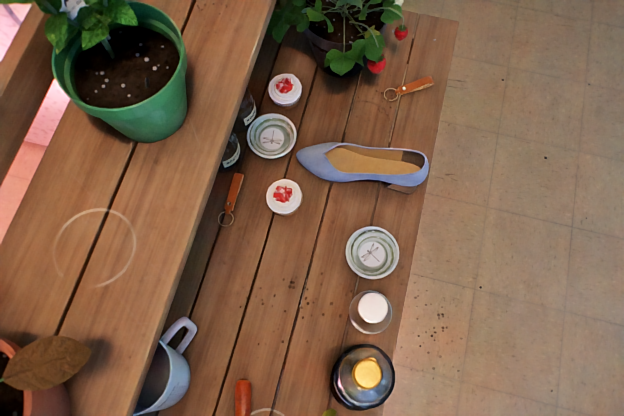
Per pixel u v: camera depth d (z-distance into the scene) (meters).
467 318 1.762
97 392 0.480
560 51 2.132
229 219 0.983
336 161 1.018
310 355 0.900
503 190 1.922
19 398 0.397
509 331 1.749
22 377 0.362
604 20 2.187
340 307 0.929
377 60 0.961
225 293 0.935
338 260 0.958
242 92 0.600
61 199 0.544
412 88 1.073
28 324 0.500
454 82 2.077
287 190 0.950
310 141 1.040
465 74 2.090
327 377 0.889
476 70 2.097
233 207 0.986
